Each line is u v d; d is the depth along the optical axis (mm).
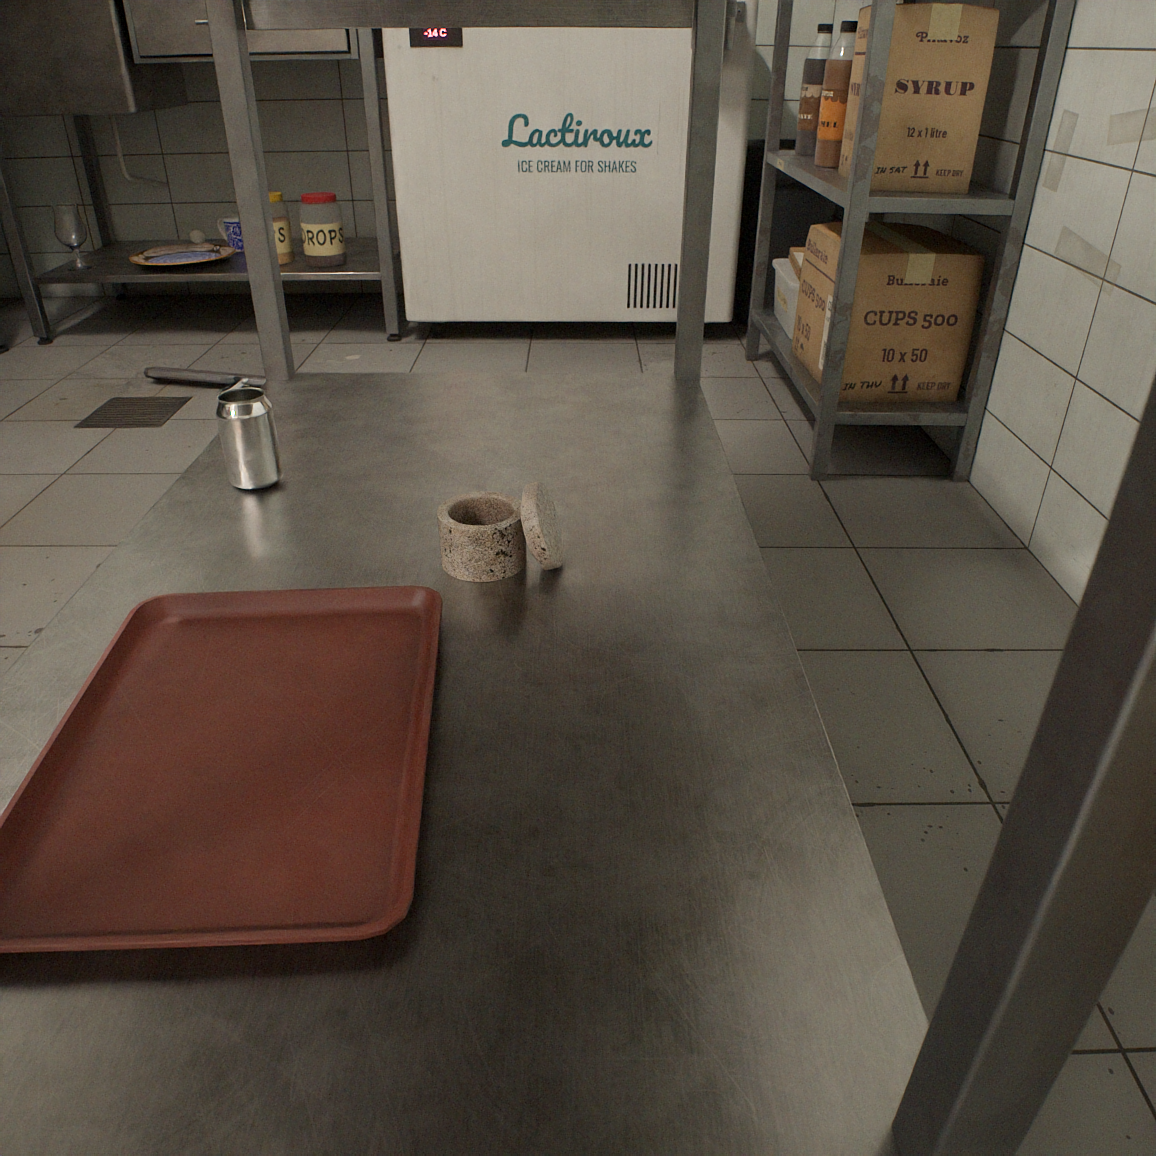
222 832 620
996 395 1635
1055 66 1380
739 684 771
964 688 1190
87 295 3060
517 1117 457
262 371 2332
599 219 2375
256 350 2494
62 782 659
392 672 780
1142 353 1200
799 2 2617
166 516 1041
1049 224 1439
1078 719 288
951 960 832
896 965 534
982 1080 365
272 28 1239
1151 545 251
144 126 2787
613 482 1123
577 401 1375
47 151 2821
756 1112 459
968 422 1690
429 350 2487
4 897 569
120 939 521
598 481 1125
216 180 2873
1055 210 1419
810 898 577
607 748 701
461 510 950
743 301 2665
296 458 1186
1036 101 1407
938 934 857
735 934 554
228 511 1052
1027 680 1204
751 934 554
